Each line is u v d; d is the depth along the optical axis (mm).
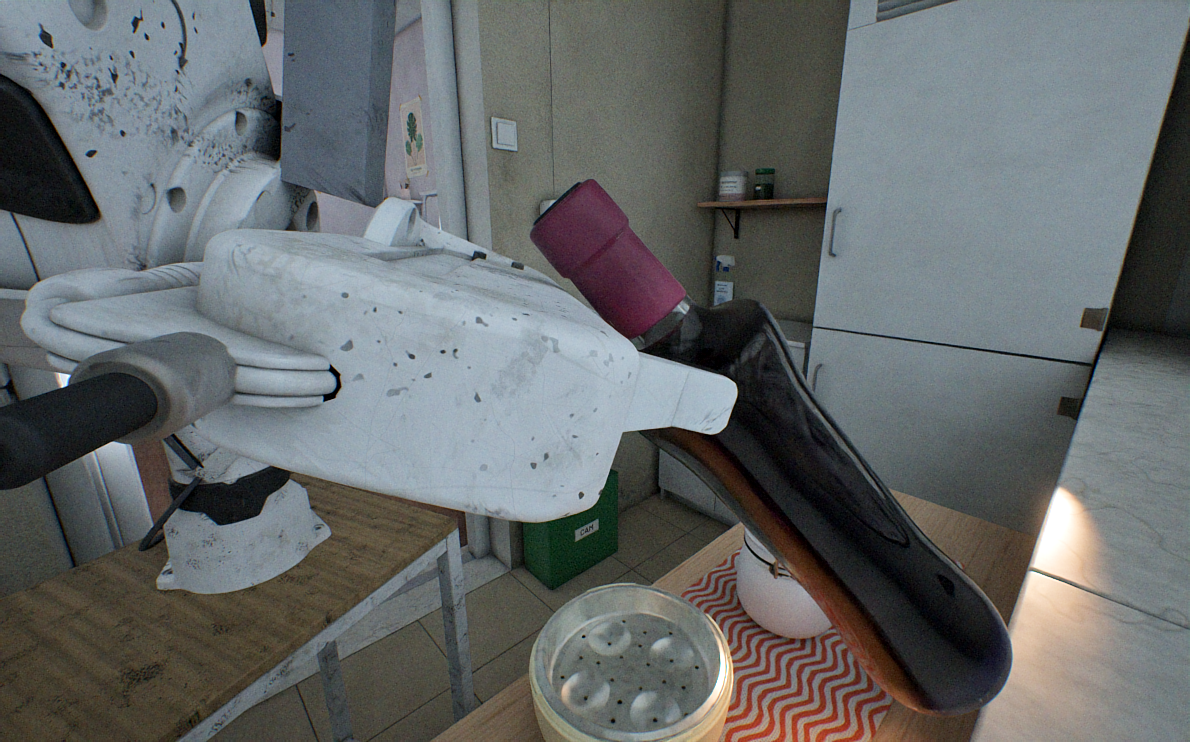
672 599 417
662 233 1996
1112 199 1015
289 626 548
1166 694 267
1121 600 337
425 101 3904
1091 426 647
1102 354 1052
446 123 1451
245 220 126
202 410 59
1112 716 254
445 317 74
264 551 618
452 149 1479
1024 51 1068
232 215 124
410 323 73
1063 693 267
